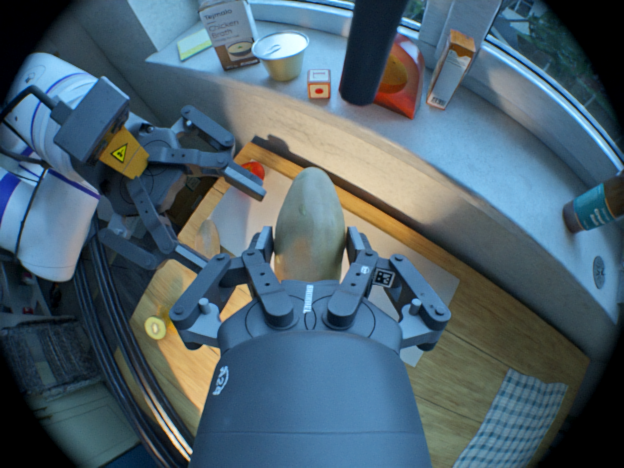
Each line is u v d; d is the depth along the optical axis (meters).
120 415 0.935
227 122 0.636
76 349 0.961
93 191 0.243
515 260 0.372
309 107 0.325
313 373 0.052
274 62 0.292
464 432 0.358
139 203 0.152
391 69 0.248
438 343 0.432
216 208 0.549
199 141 0.994
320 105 0.319
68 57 0.436
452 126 0.297
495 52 0.218
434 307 0.103
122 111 0.090
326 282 0.126
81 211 0.229
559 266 0.234
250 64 0.358
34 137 0.109
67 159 0.128
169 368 0.456
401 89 0.262
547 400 0.333
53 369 0.693
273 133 0.552
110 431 0.764
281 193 0.545
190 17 0.425
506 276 0.444
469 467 0.318
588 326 0.300
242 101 0.484
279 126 0.505
